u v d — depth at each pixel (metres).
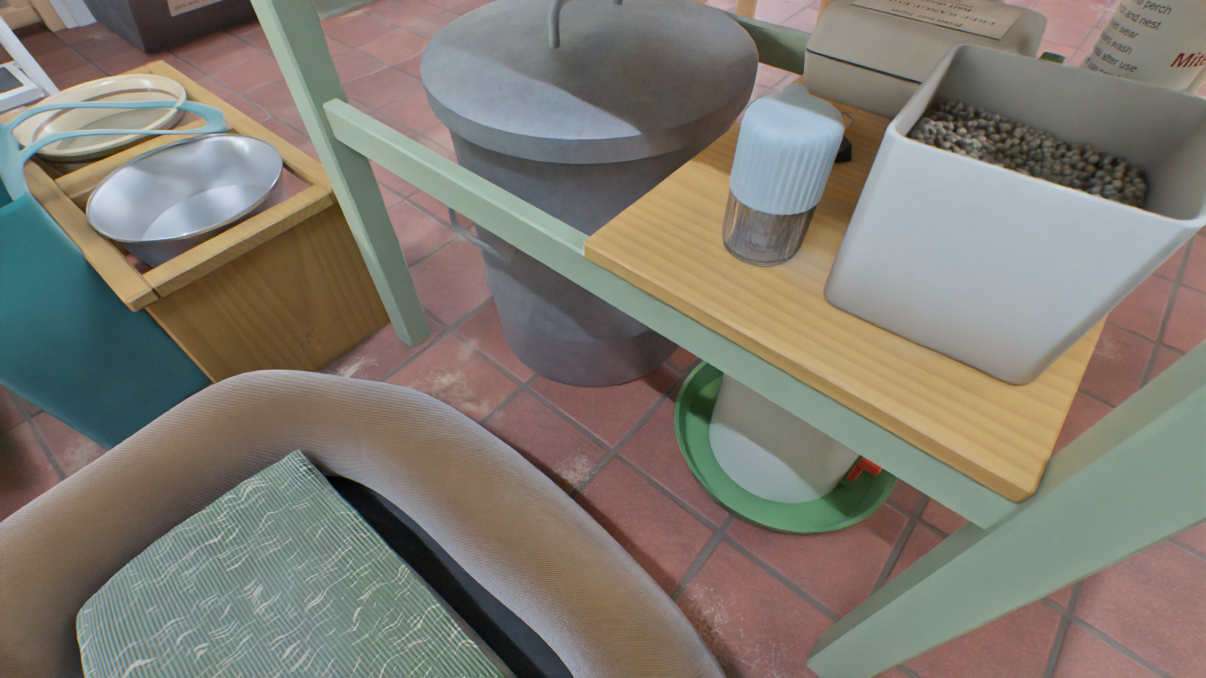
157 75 0.819
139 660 0.472
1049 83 0.297
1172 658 0.546
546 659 0.542
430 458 0.523
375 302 0.804
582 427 0.727
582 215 0.525
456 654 0.475
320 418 0.575
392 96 1.288
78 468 0.706
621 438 0.714
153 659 0.472
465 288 0.891
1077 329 0.258
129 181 0.683
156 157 0.700
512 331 0.741
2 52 1.491
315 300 0.725
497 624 0.562
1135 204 0.268
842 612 0.579
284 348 0.726
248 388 0.576
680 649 0.426
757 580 0.602
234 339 0.666
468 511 0.501
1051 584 0.277
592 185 0.498
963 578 0.318
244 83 1.347
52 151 0.697
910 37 0.420
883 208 0.276
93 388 0.661
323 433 0.577
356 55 1.428
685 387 0.709
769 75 1.307
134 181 0.688
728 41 0.532
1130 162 0.297
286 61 0.505
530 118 0.457
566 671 0.535
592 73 0.481
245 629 0.487
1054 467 0.263
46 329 0.592
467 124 0.478
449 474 0.514
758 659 0.555
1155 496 0.216
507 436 0.719
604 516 0.649
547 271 0.594
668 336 0.385
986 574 0.304
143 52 1.469
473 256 0.939
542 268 0.593
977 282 0.271
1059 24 1.440
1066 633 0.563
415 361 0.801
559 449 0.706
